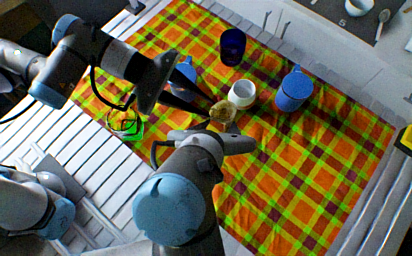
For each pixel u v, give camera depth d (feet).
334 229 2.080
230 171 2.268
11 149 2.374
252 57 2.712
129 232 2.099
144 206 0.651
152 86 1.417
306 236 2.066
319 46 3.212
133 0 2.839
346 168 2.265
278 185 2.220
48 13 4.408
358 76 3.153
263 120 2.446
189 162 0.773
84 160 2.328
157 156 2.329
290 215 2.127
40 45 5.696
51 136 2.418
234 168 2.277
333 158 2.301
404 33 2.789
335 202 2.160
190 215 0.631
